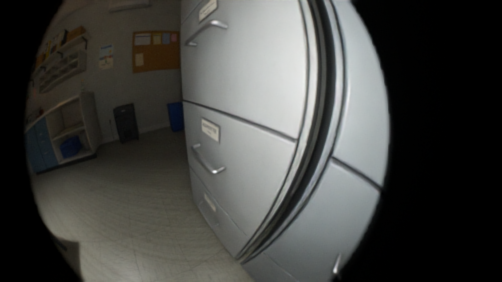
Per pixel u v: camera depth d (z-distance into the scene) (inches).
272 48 4.64
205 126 12.91
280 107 5.22
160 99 77.85
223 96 9.31
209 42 9.18
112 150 52.49
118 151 52.09
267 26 4.33
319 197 3.29
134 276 7.85
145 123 76.15
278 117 5.45
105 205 21.95
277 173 5.95
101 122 55.88
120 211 22.28
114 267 7.24
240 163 9.00
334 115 2.93
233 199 10.79
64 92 29.34
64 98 30.44
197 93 13.32
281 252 5.12
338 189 2.27
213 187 14.54
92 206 19.11
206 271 12.47
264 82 5.75
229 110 9.02
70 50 22.60
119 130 56.84
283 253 4.90
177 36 68.67
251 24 5.13
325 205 2.83
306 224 3.74
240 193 9.60
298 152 5.17
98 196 23.72
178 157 49.87
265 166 6.77
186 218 24.52
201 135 14.57
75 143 36.34
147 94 71.38
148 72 67.09
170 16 59.96
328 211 2.54
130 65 58.29
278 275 4.55
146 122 76.41
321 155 3.84
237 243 11.51
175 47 71.03
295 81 4.11
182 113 75.42
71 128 33.58
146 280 8.15
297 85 4.07
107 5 27.95
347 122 1.99
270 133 6.17
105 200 23.59
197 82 12.79
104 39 39.86
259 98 6.33
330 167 2.89
